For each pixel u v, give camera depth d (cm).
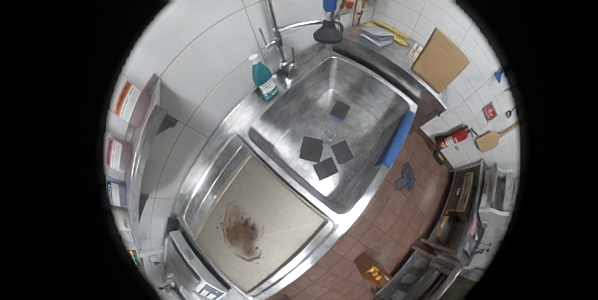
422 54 32.2
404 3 29.8
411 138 140.4
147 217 18.3
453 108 72.5
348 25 58.7
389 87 54.1
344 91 80.9
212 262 34.5
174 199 37.0
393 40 52.5
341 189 70.4
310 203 42.9
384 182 129.3
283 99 56.6
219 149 48.6
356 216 40.7
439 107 42.5
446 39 15.3
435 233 89.9
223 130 47.6
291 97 60.5
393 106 61.7
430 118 52.6
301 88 61.7
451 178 122.9
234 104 46.1
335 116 81.0
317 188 71.1
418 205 119.5
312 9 33.5
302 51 54.1
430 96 43.2
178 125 27.5
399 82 52.7
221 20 16.1
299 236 40.1
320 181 71.9
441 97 40.7
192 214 41.9
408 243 108.1
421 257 86.3
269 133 65.7
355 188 54.8
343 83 75.2
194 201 43.6
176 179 35.5
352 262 108.7
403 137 46.2
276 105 55.5
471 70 27.3
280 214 42.2
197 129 36.4
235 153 48.3
